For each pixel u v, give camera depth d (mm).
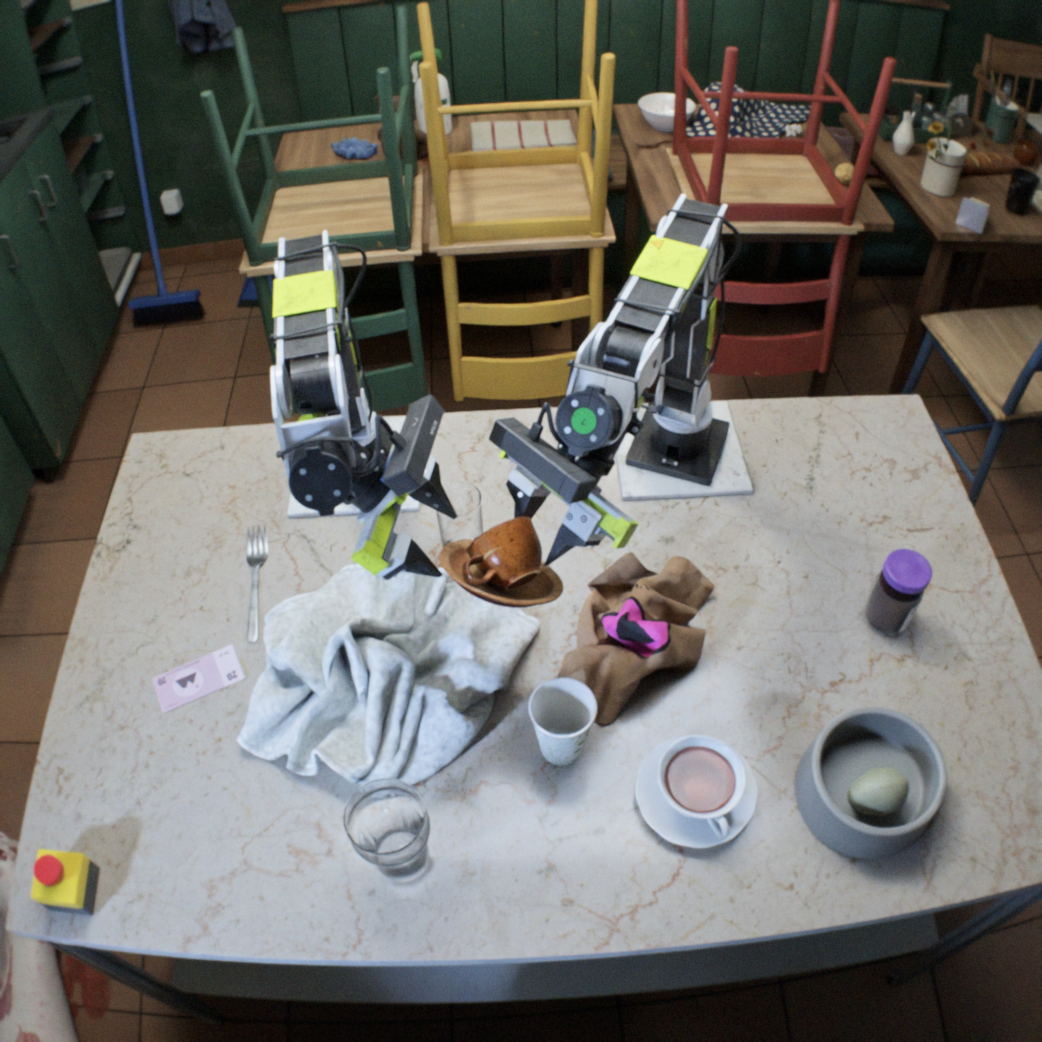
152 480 1425
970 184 2154
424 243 1952
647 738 1102
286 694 1102
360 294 3035
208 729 1120
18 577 2285
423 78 1566
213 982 1385
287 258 1012
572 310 2032
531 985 1393
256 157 3000
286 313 931
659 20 2695
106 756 1089
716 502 1361
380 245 1888
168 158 2951
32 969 1447
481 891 976
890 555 1133
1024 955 1537
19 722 1979
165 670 1180
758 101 2378
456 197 2046
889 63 1595
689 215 1042
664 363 1248
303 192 2100
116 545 1333
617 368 926
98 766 1079
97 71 2641
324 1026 1532
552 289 2813
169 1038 1493
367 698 1129
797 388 2711
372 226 1971
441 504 1011
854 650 1176
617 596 1245
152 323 2998
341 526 1348
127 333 3016
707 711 1125
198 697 1150
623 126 2340
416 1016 1550
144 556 1317
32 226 2273
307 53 2684
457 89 2845
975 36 2756
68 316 2534
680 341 1202
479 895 973
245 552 1319
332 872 992
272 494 1396
